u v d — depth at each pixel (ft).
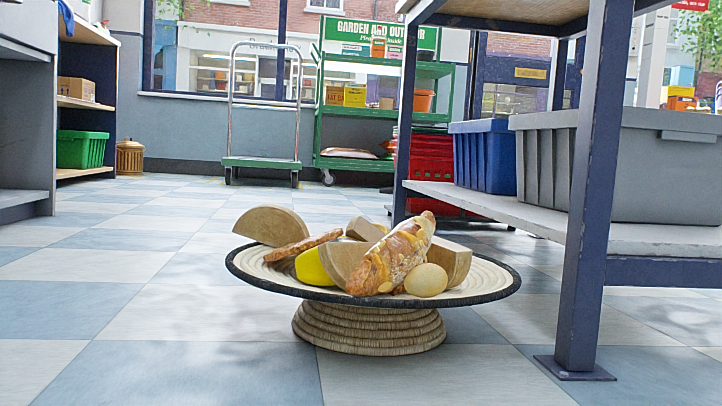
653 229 2.946
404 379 2.227
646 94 14.505
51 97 5.588
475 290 2.486
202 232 5.339
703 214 3.246
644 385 2.327
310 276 2.507
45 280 3.317
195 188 9.798
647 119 3.014
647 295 3.949
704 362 2.653
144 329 2.600
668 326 3.214
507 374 2.347
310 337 2.564
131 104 12.835
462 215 6.722
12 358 2.182
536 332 2.941
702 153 3.166
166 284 3.404
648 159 3.106
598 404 2.115
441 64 12.228
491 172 4.774
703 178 3.199
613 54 2.267
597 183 2.316
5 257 3.823
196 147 13.150
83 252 4.136
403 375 2.265
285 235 3.062
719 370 2.560
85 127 10.537
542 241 6.208
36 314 2.709
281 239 3.067
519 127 4.030
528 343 2.758
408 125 6.097
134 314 2.804
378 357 2.443
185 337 2.531
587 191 2.314
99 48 10.428
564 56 6.280
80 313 2.766
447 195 4.449
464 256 2.431
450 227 6.871
